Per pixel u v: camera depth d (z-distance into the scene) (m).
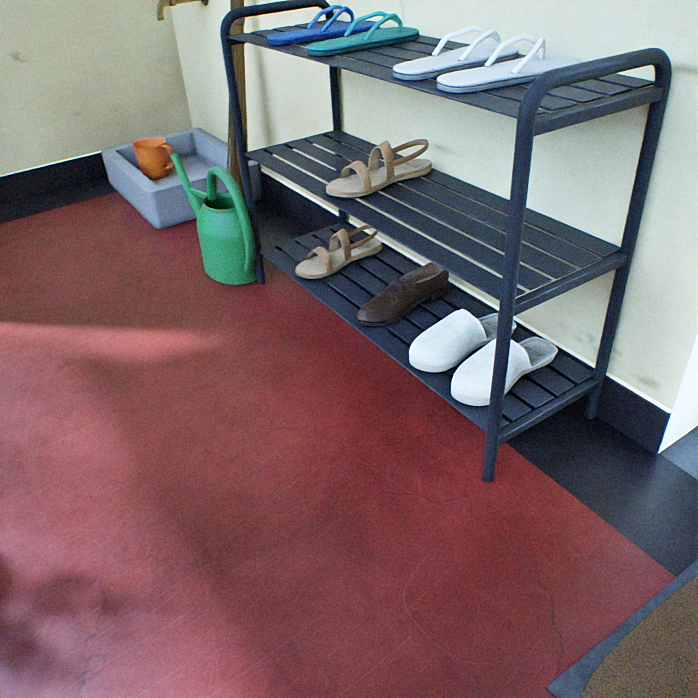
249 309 1.613
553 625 0.883
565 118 0.777
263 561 0.997
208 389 1.357
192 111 2.515
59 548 1.035
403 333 1.314
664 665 0.820
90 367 1.445
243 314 1.595
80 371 1.434
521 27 1.049
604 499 1.059
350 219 1.769
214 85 2.233
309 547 1.014
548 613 0.898
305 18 1.588
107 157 2.274
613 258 1.003
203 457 1.192
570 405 1.255
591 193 1.056
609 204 1.033
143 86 2.398
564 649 0.853
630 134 0.954
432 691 0.818
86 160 2.403
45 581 0.984
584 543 0.991
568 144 1.058
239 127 1.465
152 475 1.160
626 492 1.069
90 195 2.328
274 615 0.919
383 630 0.892
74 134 2.342
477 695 0.810
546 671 0.830
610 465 1.121
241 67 1.817
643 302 1.047
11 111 2.189
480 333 1.228
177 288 1.721
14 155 2.261
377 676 0.838
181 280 1.757
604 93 0.835
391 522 1.046
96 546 1.035
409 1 1.251
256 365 1.418
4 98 2.158
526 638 0.870
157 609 0.936
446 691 0.817
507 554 0.983
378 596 0.936
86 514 1.092
